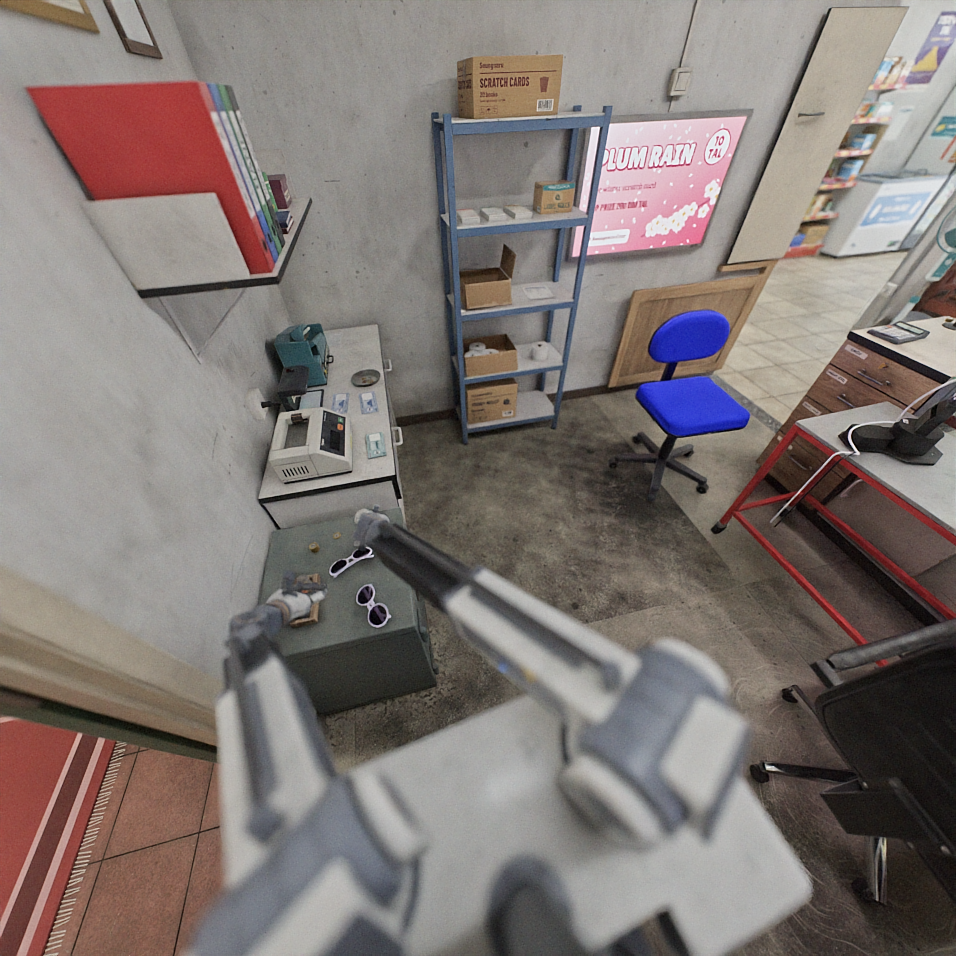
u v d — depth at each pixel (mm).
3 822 1266
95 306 713
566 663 412
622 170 1882
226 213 798
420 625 1155
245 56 1386
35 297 595
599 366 2771
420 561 653
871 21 1685
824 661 922
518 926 269
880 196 4514
